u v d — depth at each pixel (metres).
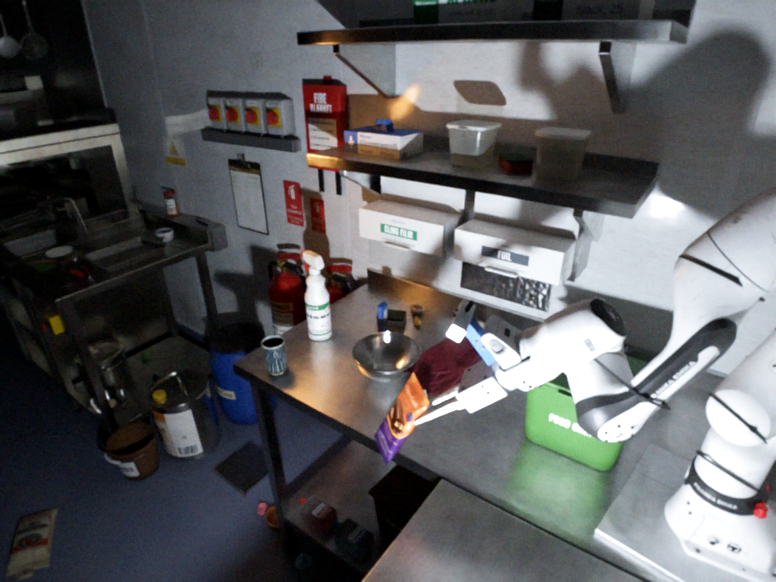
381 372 1.250
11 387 2.716
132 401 2.371
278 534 1.876
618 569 0.814
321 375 1.360
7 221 2.679
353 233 1.865
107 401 2.119
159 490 2.067
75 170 3.216
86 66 2.609
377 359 1.407
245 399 2.343
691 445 1.088
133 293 2.683
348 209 1.831
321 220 1.940
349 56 1.291
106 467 2.181
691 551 0.828
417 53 1.410
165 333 2.929
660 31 0.802
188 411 2.103
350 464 1.951
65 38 2.637
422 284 1.743
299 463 2.212
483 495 0.982
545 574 0.812
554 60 1.194
